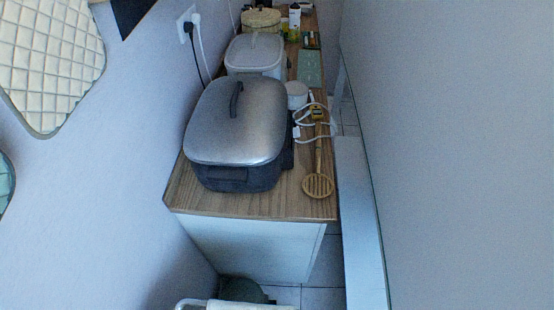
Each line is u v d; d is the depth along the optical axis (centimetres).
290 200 72.7
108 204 43.7
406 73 49.6
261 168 62.9
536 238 17.5
